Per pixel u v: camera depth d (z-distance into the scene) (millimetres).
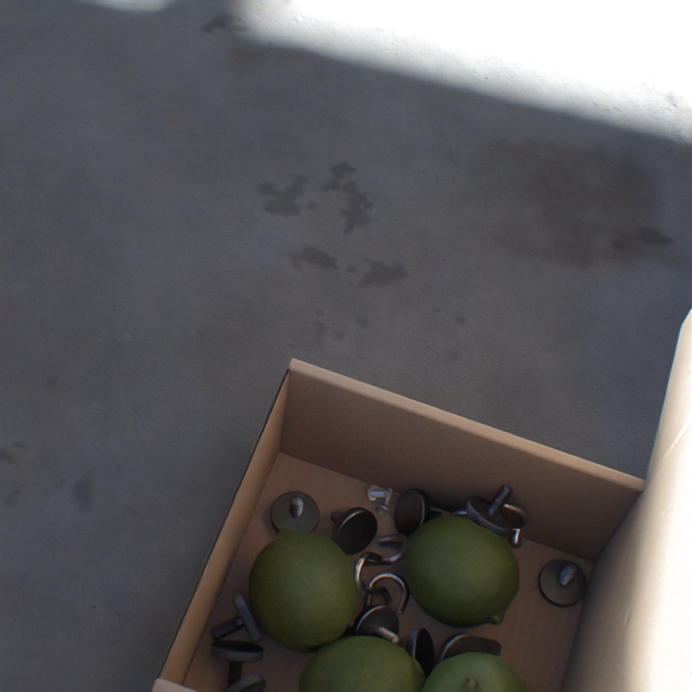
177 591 820
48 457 856
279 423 825
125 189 970
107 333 907
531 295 960
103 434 868
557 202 1005
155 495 851
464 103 1046
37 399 876
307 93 1034
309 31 1068
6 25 1039
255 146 1002
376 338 927
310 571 768
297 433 845
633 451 903
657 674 568
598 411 916
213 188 978
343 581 777
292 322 927
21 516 834
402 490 861
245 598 820
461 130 1031
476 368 924
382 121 1028
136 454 864
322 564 773
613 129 1049
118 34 1045
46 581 814
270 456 837
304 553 775
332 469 868
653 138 1049
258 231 963
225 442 875
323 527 849
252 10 1073
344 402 795
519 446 774
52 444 861
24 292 917
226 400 891
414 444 808
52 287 921
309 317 931
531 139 1034
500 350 933
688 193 1024
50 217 951
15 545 823
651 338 952
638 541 723
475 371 922
